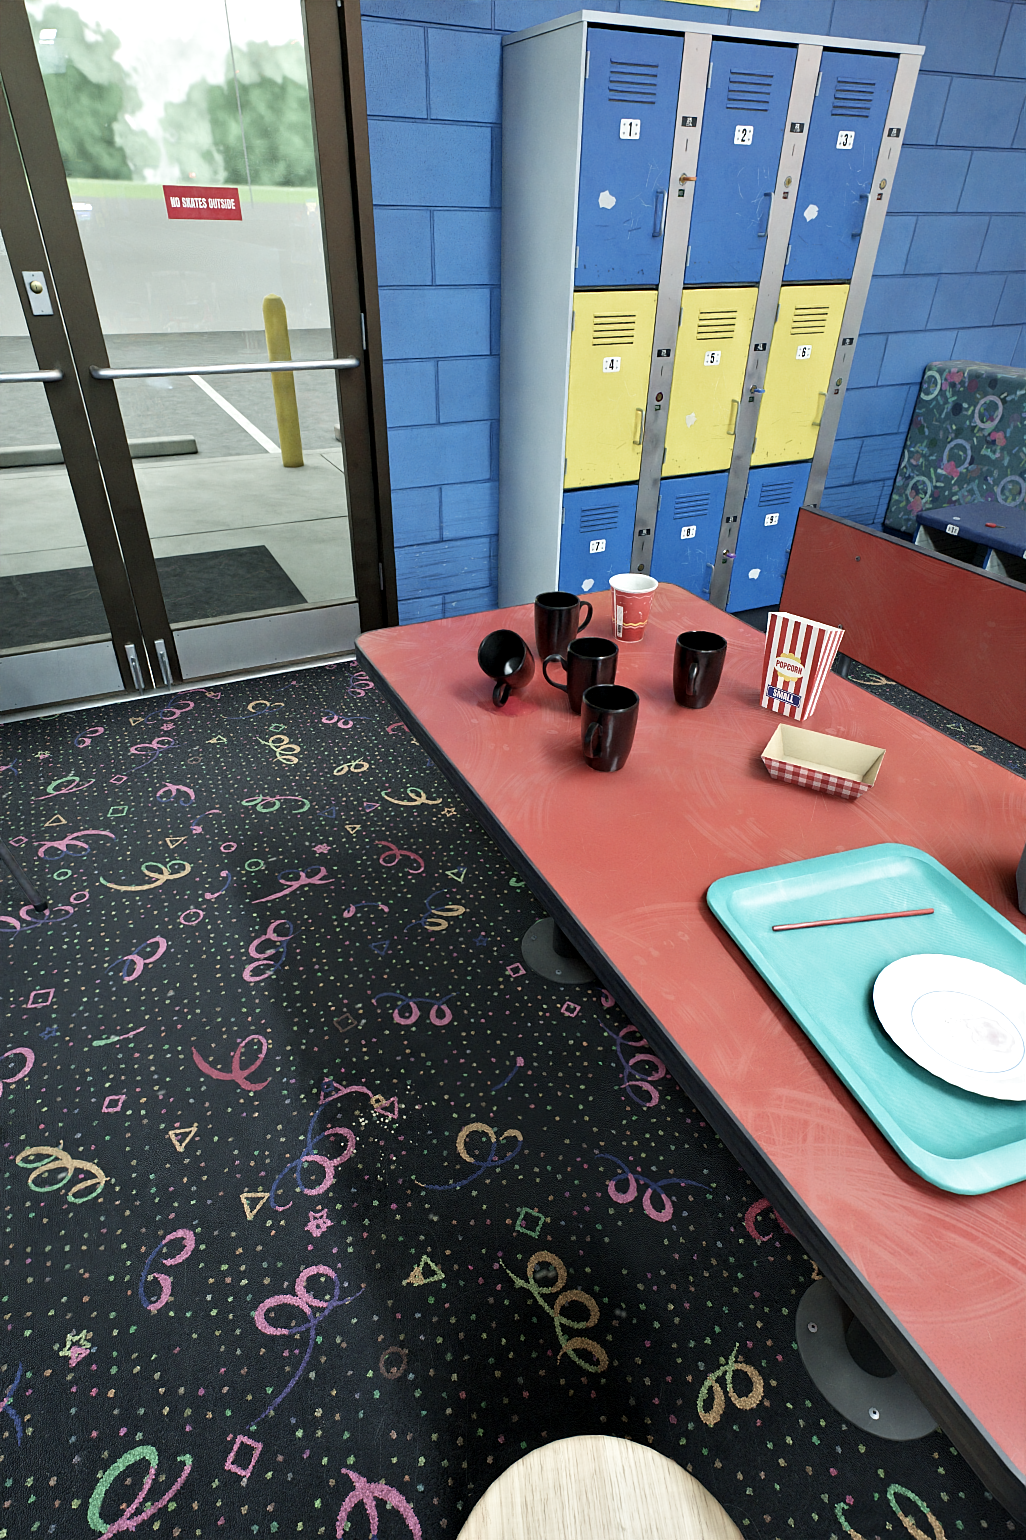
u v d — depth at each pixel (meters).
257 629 3.041
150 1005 1.814
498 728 1.344
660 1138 1.569
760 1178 0.745
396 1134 1.568
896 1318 0.631
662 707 1.410
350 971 1.902
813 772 1.183
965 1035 0.844
